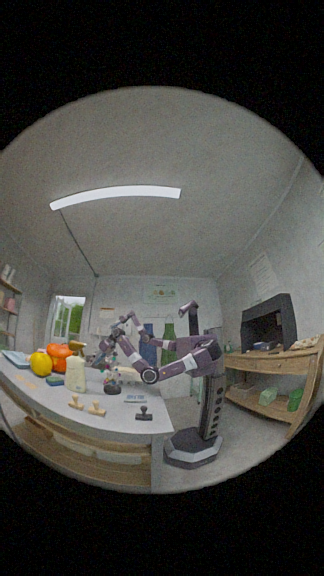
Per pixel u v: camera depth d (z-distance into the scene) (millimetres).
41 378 327
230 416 668
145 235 1522
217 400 493
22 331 1329
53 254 1689
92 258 1932
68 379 365
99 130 249
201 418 503
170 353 1922
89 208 1051
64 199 807
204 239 1534
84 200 891
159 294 2405
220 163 534
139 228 1407
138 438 157
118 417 240
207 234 1440
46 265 1963
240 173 551
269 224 923
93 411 230
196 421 791
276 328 894
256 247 1288
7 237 848
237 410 729
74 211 1039
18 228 906
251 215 981
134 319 1183
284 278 829
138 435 161
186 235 1498
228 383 1378
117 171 704
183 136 359
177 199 1014
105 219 1235
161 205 1097
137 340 2032
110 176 743
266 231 1017
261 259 1217
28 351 1361
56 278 2431
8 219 651
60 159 391
